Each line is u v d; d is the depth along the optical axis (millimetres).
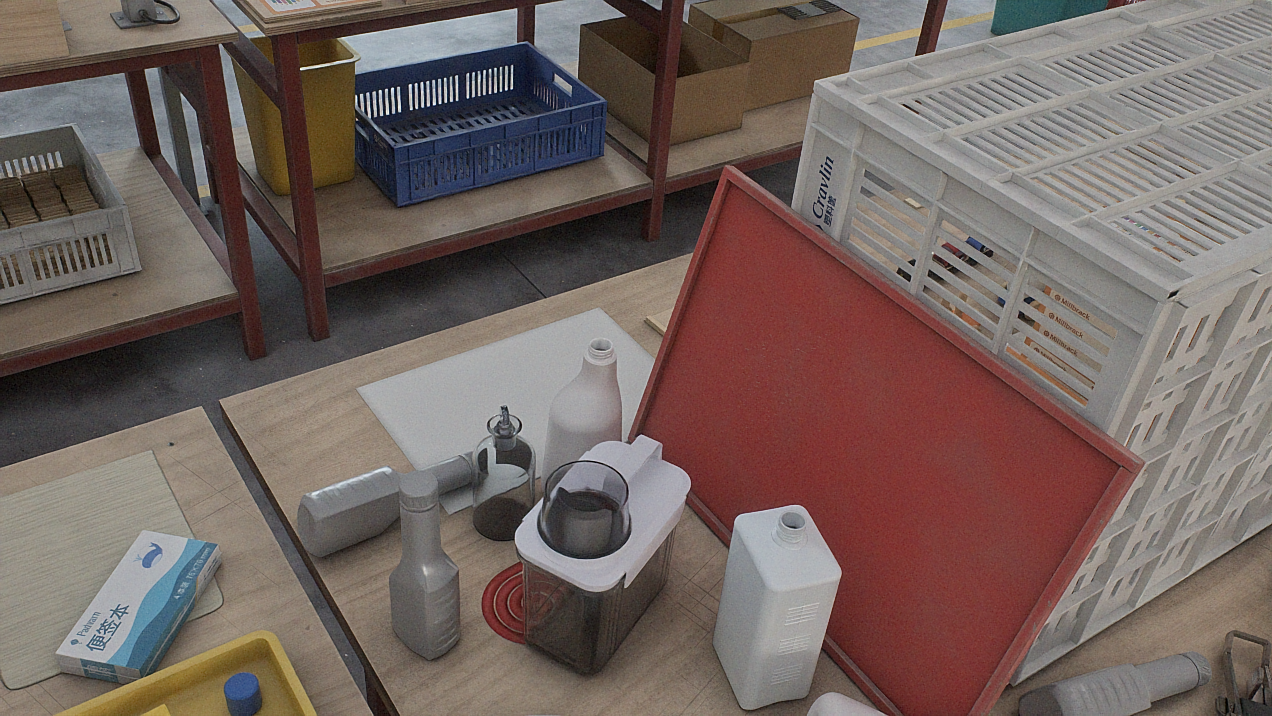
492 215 2816
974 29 4556
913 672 1069
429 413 1384
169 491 1251
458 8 2407
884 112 1052
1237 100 1114
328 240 2673
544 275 2967
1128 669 1079
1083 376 1390
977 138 1023
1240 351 957
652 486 1098
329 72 2677
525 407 1405
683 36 3385
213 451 1306
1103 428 914
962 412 1003
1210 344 932
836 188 1106
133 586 1110
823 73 3480
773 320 1174
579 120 2977
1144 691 1070
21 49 1957
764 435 1198
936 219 1009
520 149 2920
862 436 1094
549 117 2916
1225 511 1197
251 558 1187
